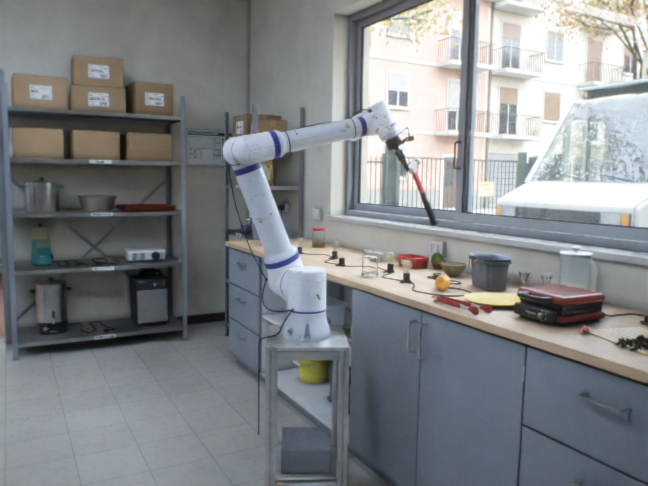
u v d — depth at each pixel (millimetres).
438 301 2239
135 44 4904
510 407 1864
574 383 1646
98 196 4488
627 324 1916
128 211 4589
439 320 2160
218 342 4806
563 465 1689
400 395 2397
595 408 1588
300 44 4468
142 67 4951
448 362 2124
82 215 4370
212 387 3776
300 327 2356
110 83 4457
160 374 4005
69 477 2611
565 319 1862
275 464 2468
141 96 4556
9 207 4125
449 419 2131
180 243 5271
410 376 2332
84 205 4523
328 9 4067
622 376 1524
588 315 1909
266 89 5076
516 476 1852
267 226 2466
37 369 4054
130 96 4664
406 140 2673
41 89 4209
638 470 1482
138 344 4707
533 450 1787
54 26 4594
